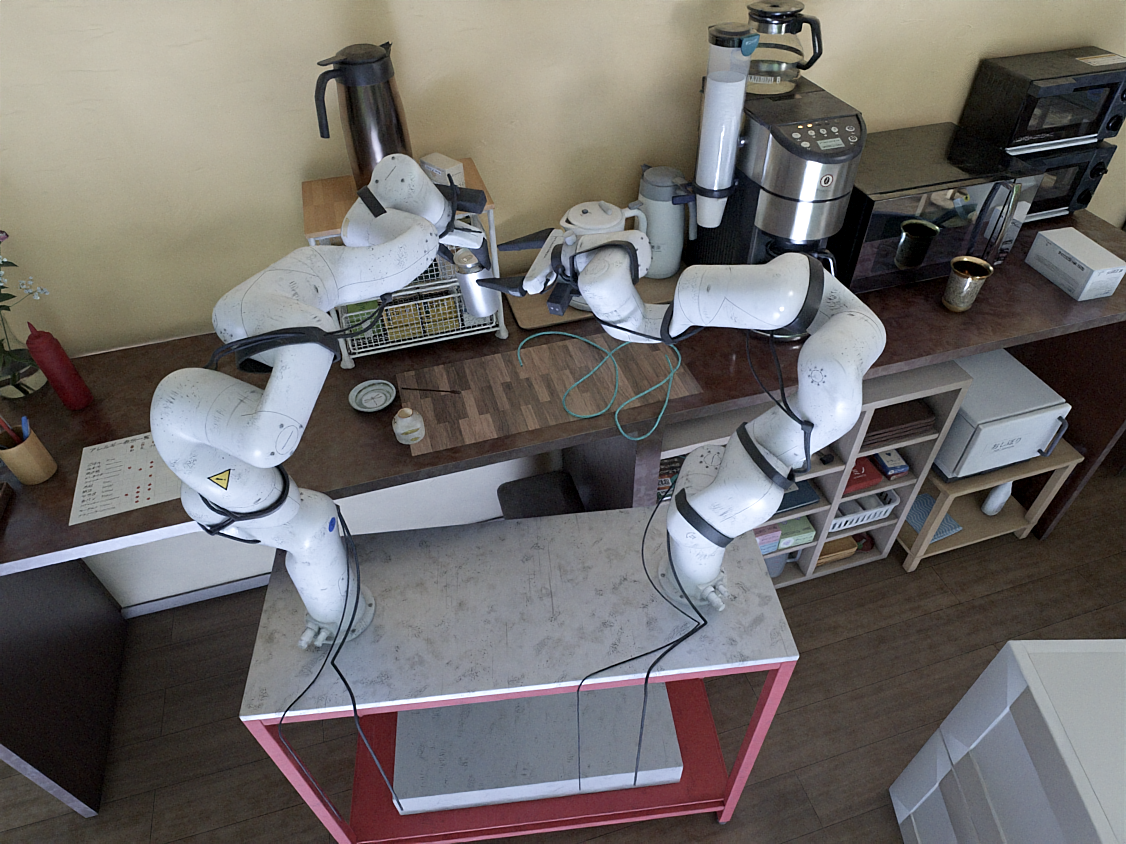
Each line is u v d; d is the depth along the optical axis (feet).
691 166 5.856
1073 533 7.982
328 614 3.946
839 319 3.076
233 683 6.921
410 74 4.784
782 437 3.209
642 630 4.089
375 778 5.780
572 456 7.107
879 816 5.930
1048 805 3.979
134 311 5.322
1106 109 5.902
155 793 6.189
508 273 6.039
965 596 7.434
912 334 5.306
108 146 4.546
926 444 6.670
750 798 6.062
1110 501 8.300
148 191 4.796
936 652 6.987
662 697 5.879
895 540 7.976
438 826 5.510
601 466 5.991
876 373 5.078
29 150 4.431
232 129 4.693
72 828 5.990
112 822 6.021
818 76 5.640
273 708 3.800
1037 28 5.904
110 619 7.065
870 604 7.395
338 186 4.894
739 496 3.193
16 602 5.607
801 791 6.091
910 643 7.064
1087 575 7.577
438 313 5.171
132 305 5.287
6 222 4.664
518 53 4.891
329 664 3.978
